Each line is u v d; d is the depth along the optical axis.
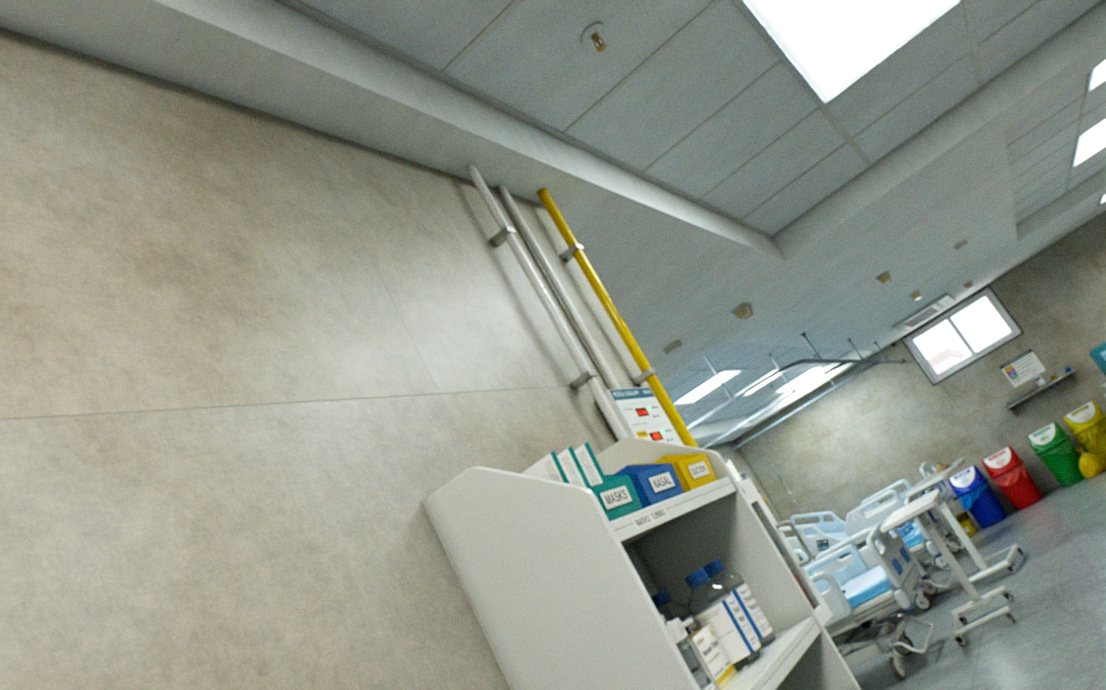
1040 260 10.665
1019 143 5.732
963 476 10.725
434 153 2.032
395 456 1.348
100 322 1.060
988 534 10.008
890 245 5.712
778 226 4.595
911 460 11.265
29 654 0.787
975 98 4.275
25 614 0.804
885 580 6.099
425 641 1.177
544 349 1.990
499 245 2.123
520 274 2.129
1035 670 4.741
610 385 2.152
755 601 1.588
